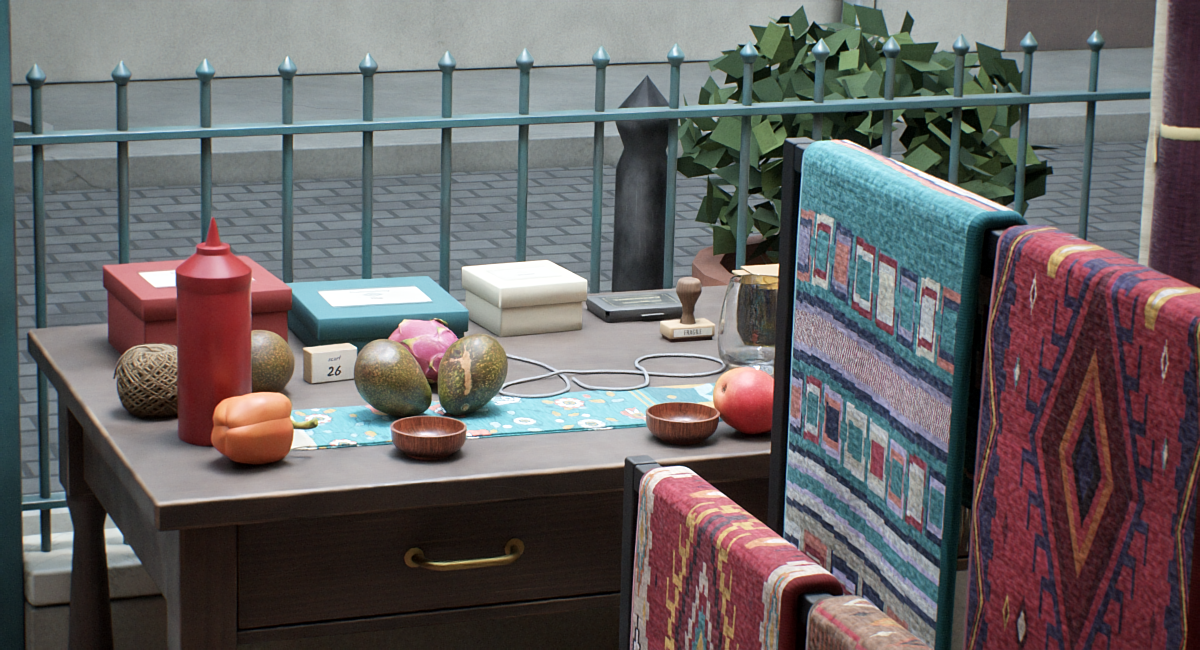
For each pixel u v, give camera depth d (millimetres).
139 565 3687
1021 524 1998
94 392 3269
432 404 3248
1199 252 3939
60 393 3346
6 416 3613
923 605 2143
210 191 3670
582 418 3206
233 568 2964
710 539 2192
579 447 3109
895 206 2156
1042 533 1973
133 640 3708
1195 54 3877
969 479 2163
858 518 2249
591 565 3118
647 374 3383
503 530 3071
